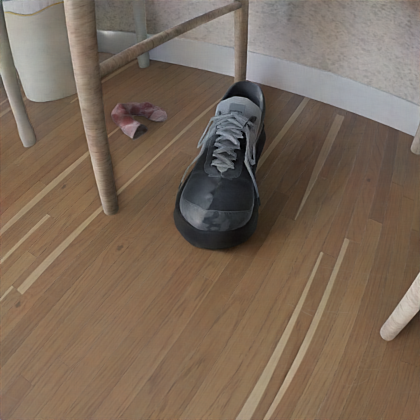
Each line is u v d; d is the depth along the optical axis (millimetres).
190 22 456
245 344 352
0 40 445
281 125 632
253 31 682
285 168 546
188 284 405
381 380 309
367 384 308
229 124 468
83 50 309
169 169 546
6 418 277
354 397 300
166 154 572
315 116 658
